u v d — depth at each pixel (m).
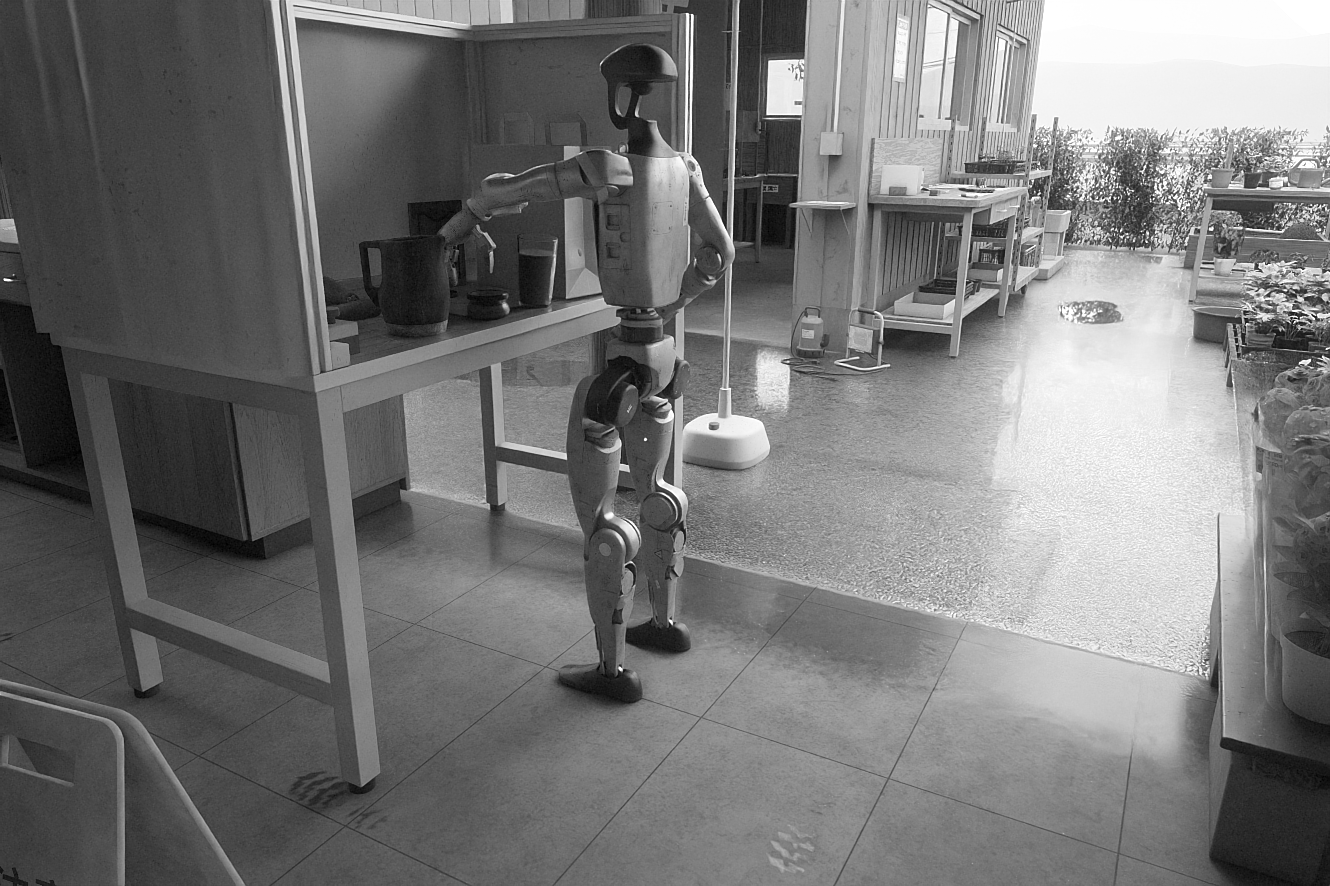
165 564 2.654
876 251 5.221
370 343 1.691
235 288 1.453
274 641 2.258
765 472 3.409
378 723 1.948
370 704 1.711
